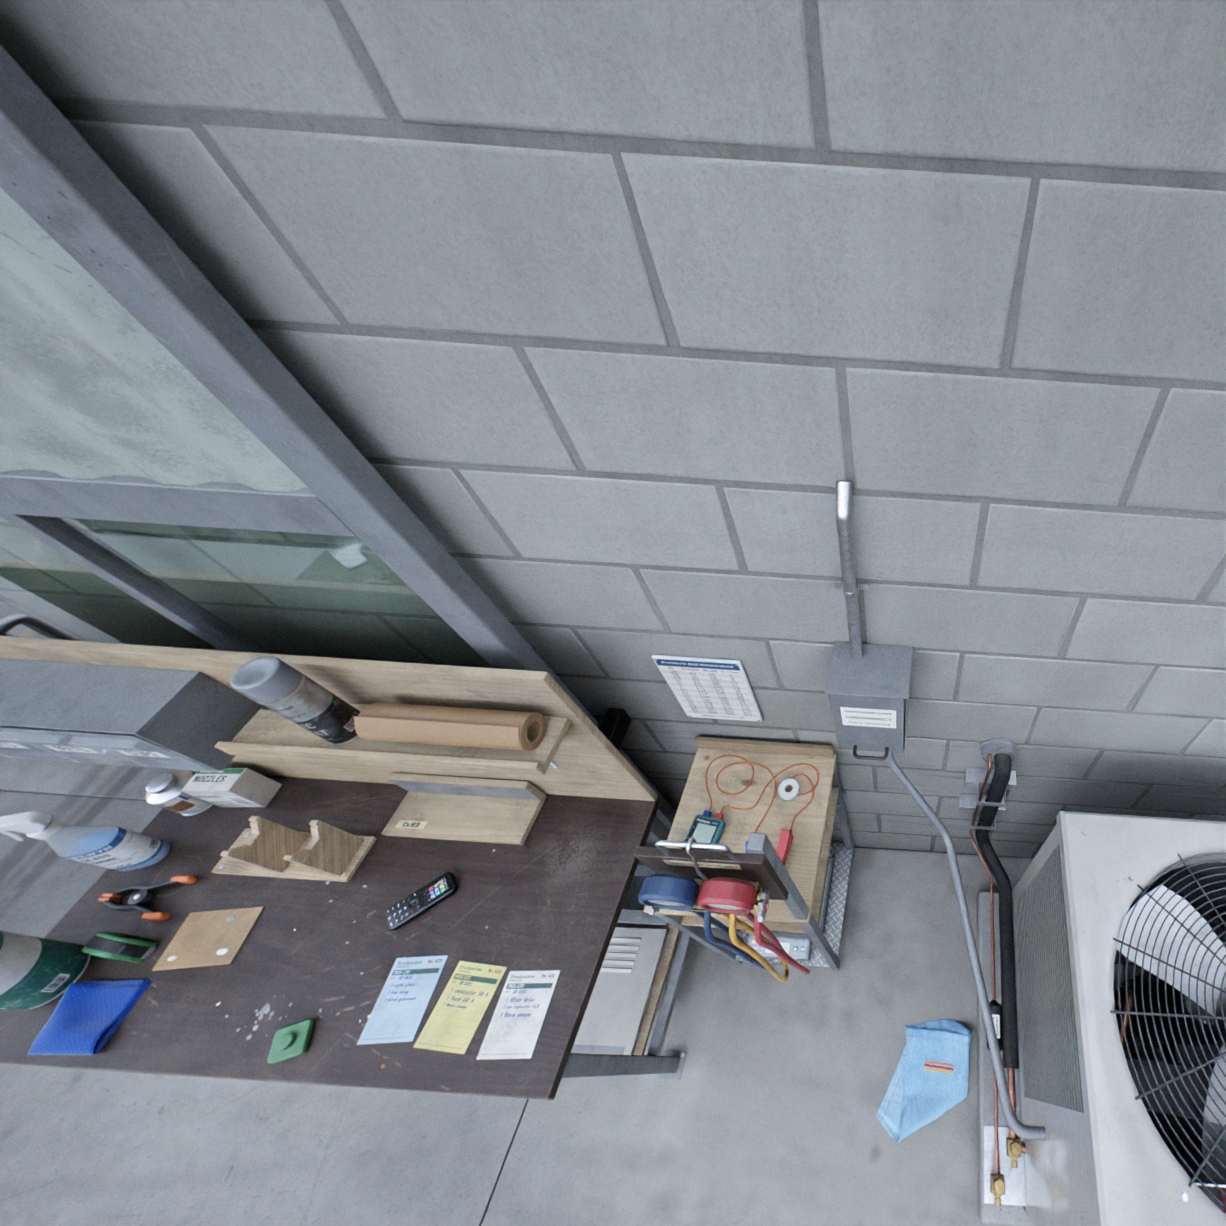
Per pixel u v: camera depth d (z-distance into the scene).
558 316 0.655
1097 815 1.224
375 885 1.310
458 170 0.549
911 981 1.949
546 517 0.908
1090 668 1.163
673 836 1.368
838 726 1.167
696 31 0.466
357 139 0.534
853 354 0.672
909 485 0.820
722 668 1.220
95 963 1.195
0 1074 1.705
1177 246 0.568
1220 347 0.643
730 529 0.910
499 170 0.548
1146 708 1.276
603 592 1.051
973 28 0.456
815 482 0.826
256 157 0.550
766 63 0.479
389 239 0.600
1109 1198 0.854
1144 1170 0.875
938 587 0.994
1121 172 0.525
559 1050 1.136
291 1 0.465
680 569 0.992
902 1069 1.795
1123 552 0.903
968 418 0.730
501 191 0.561
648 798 1.445
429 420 0.775
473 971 1.212
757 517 0.886
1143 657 1.123
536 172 0.547
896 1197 1.618
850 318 0.639
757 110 0.503
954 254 0.584
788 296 0.624
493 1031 1.150
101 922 1.242
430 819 1.391
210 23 0.478
